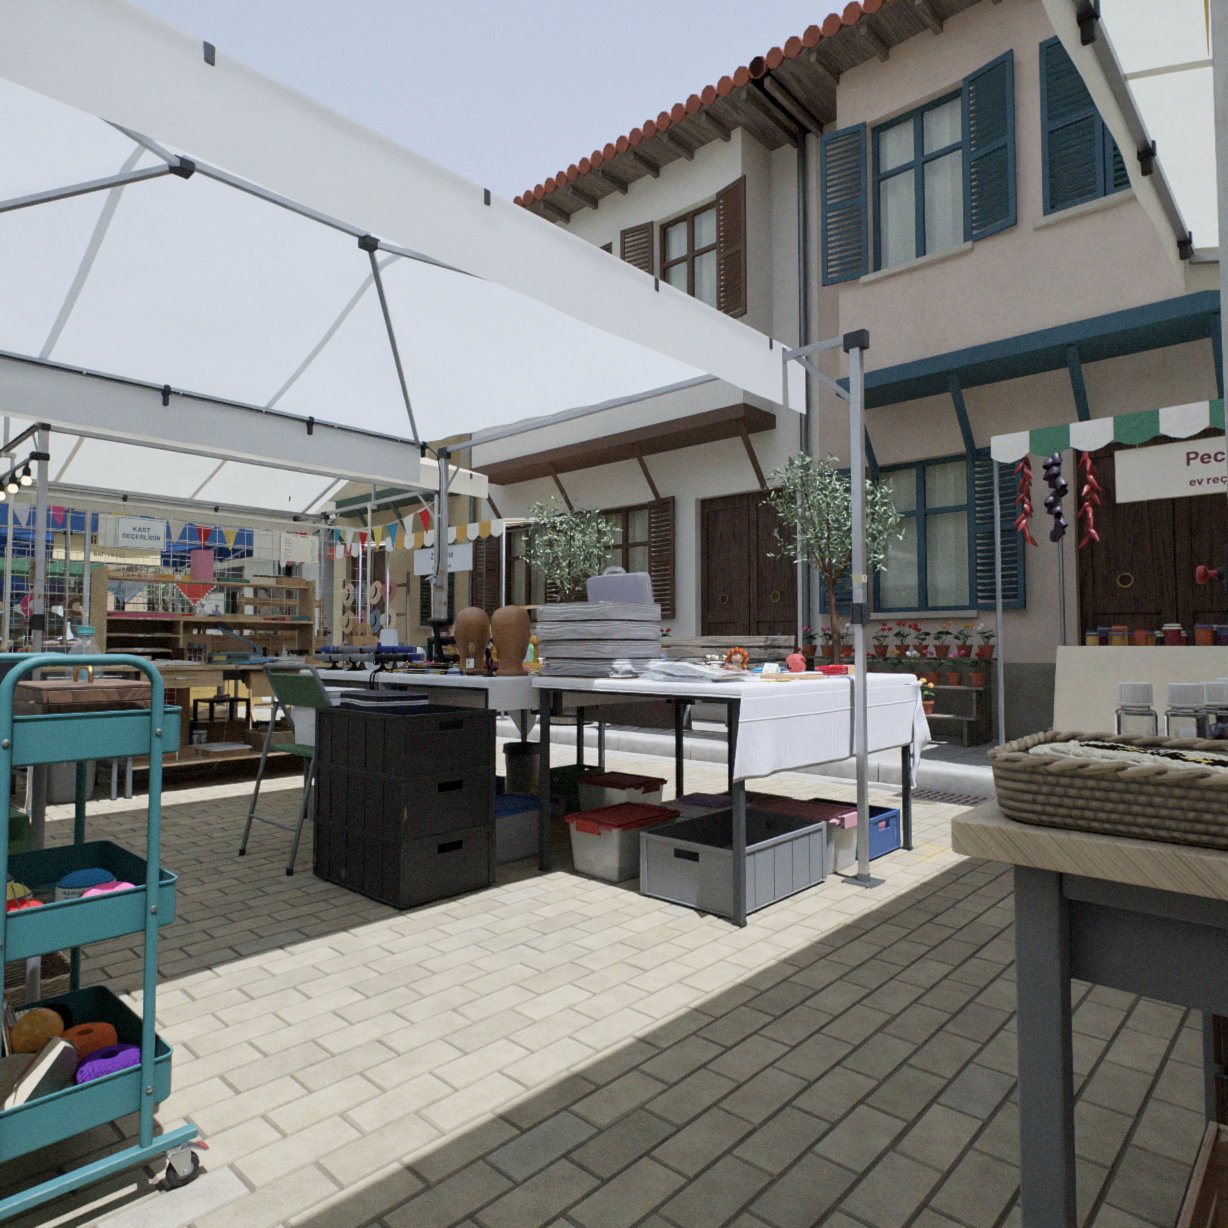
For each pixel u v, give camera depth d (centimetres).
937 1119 148.6
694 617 867.9
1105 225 566.3
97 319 330.6
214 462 635.2
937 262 646.3
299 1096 156.1
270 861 327.3
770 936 243.4
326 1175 133.5
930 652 647.1
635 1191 128.9
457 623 336.2
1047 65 595.8
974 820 56.9
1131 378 599.6
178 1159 129.1
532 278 226.5
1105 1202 126.7
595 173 860.0
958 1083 160.8
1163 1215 123.6
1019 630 646.3
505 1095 156.4
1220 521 570.0
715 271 820.6
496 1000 198.2
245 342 364.7
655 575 903.7
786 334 802.1
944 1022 187.0
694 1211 124.3
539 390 405.4
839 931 246.4
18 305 314.1
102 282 313.3
